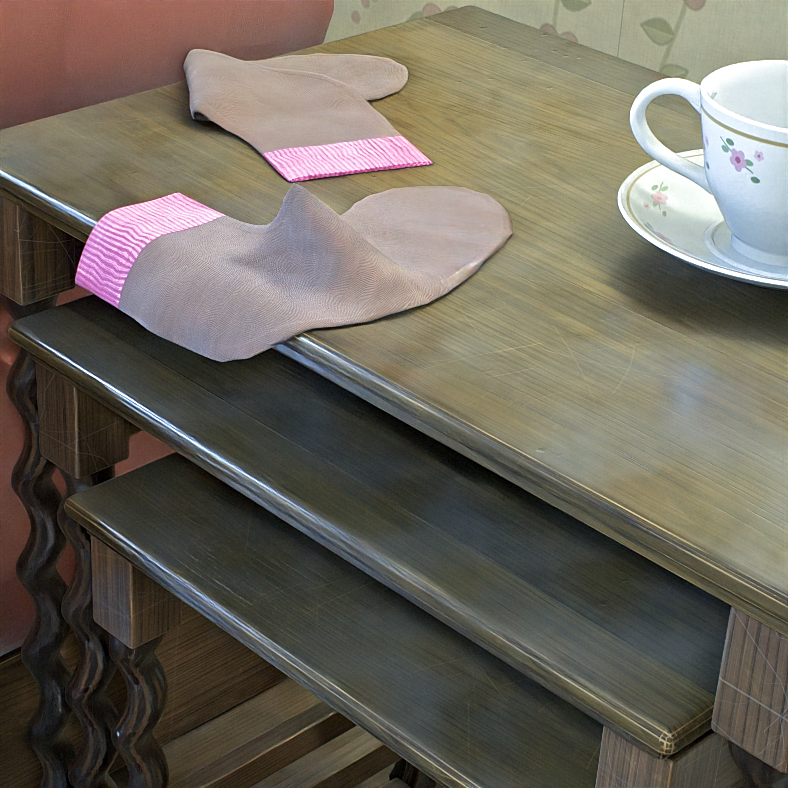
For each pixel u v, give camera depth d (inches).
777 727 24.56
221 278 29.76
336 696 30.60
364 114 36.19
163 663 51.48
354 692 30.51
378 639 31.77
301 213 29.89
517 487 30.60
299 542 34.15
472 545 29.08
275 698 55.11
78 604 37.33
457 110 36.91
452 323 29.05
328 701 31.34
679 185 32.66
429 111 36.79
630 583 28.41
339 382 28.67
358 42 40.07
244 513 34.88
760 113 31.92
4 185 33.31
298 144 34.72
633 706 25.89
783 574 23.60
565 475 25.42
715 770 27.22
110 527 34.31
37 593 39.13
